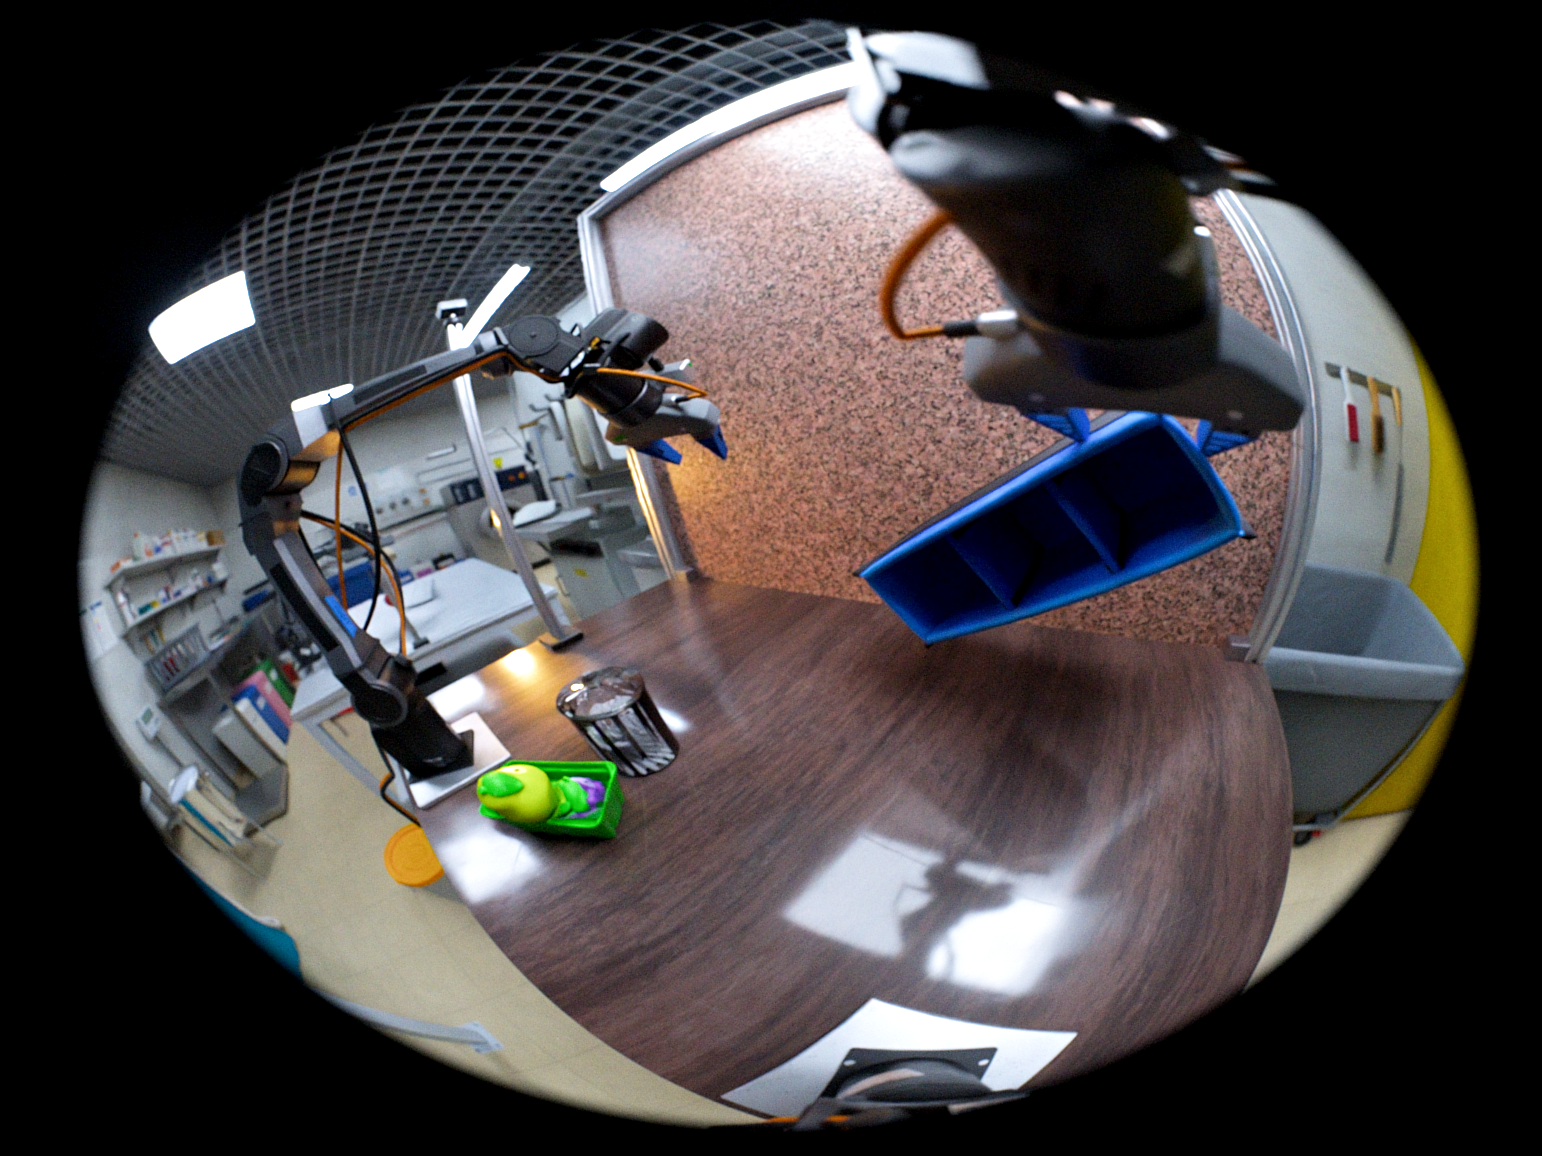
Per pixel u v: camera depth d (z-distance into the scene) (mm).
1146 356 59
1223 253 102
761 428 557
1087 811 206
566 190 806
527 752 364
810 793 290
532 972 109
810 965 135
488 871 203
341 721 1576
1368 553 337
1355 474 312
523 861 221
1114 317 53
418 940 392
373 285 873
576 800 246
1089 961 81
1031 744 290
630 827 267
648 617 671
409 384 228
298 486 211
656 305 529
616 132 457
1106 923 106
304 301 601
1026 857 186
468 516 3574
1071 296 52
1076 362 79
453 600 1350
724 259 422
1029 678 374
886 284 78
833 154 237
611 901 191
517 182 879
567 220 1544
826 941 154
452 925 514
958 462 429
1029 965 97
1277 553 231
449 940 446
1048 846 189
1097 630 416
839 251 345
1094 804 209
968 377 138
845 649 495
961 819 236
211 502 1611
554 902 183
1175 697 279
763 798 291
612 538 1692
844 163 245
